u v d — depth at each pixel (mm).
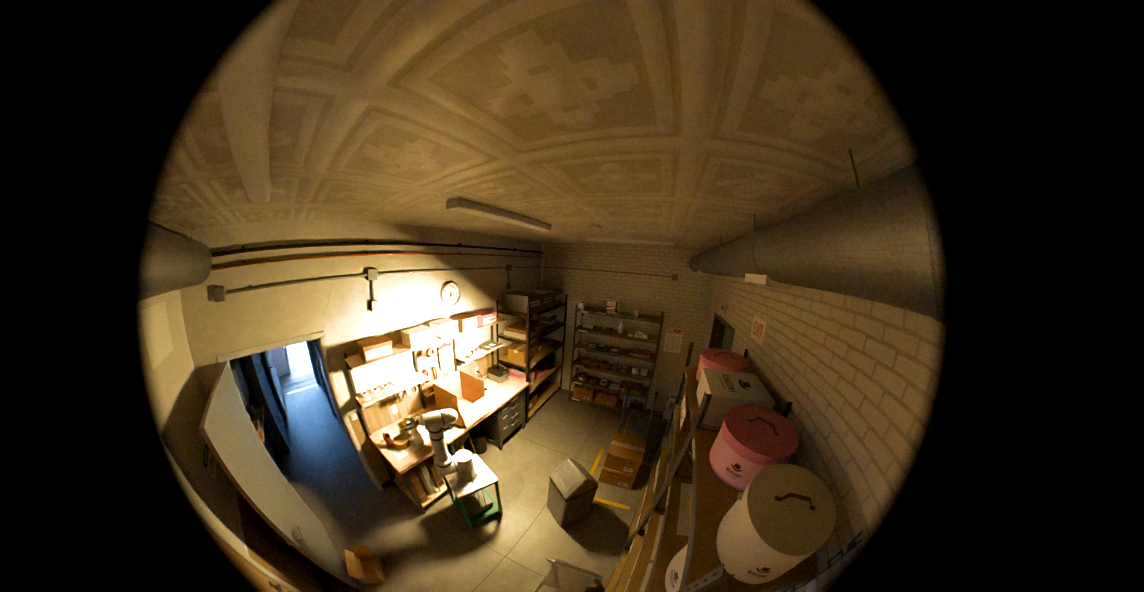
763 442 530
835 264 225
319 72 130
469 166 782
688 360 1806
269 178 358
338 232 1432
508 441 3119
